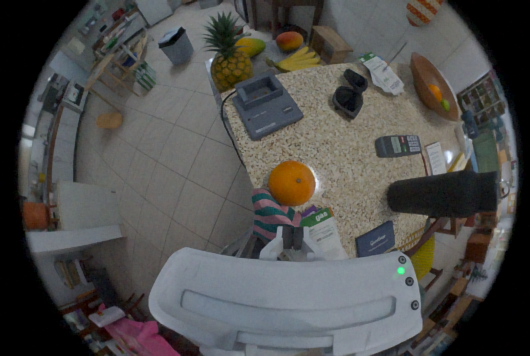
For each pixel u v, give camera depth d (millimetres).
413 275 62
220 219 1253
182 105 1393
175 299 70
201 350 223
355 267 86
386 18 421
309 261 101
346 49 882
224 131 1340
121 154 1362
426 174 274
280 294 79
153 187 1301
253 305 72
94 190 960
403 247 525
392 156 270
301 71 315
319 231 267
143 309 1111
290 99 284
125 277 1175
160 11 1470
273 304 73
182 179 1301
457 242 1056
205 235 1239
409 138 262
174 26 1664
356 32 763
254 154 293
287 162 232
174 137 1352
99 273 973
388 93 306
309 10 1013
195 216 1260
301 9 1099
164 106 1404
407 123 295
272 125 278
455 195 97
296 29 1126
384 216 272
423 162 280
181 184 1296
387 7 332
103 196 1083
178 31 1048
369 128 294
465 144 243
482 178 50
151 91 1448
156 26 1748
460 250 1014
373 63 290
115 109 1462
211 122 1355
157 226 1255
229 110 306
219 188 1283
